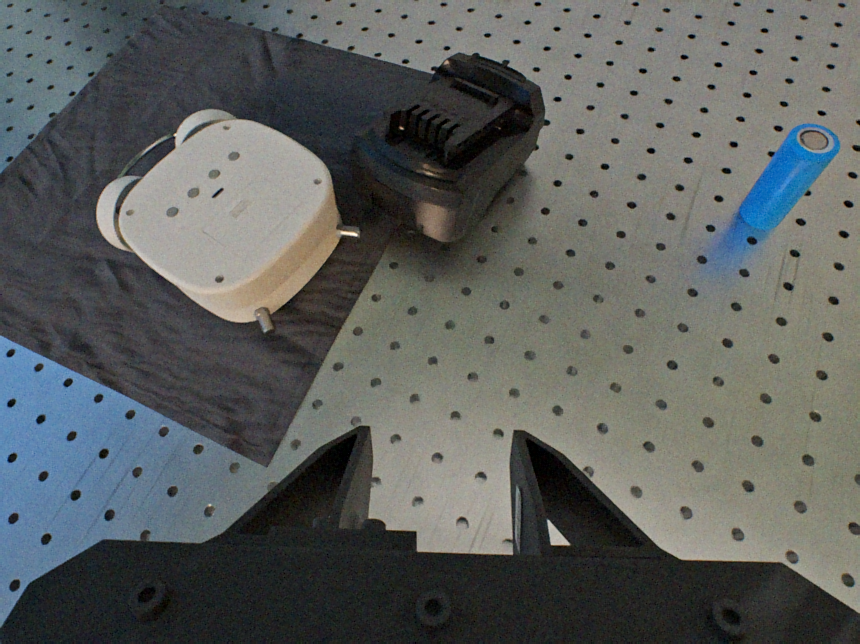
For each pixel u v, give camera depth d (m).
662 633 0.069
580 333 0.328
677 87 0.404
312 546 0.083
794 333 0.312
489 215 0.366
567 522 0.137
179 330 0.344
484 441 0.299
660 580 0.075
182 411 0.320
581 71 0.419
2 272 0.377
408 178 0.307
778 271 0.330
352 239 0.364
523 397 0.308
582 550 0.112
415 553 0.078
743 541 0.267
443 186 0.303
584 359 0.315
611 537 0.122
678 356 0.311
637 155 0.378
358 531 0.085
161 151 0.416
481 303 0.337
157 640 0.069
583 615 0.071
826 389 0.296
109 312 0.354
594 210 0.361
